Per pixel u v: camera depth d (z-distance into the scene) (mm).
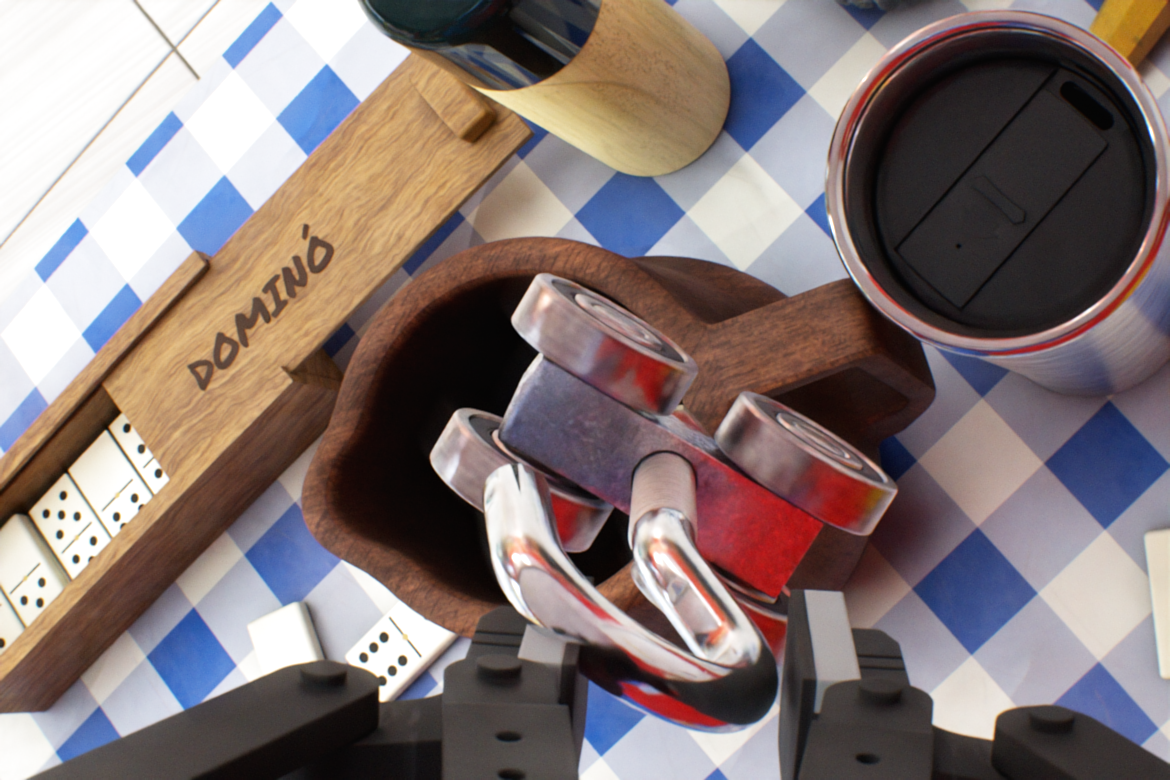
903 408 559
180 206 764
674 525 268
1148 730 598
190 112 768
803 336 482
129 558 703
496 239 708
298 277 685
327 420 721
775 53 674
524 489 245
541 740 180
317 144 743
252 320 691
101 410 732
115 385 711
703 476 307
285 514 730
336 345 729
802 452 299
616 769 667
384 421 529
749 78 677
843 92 662
